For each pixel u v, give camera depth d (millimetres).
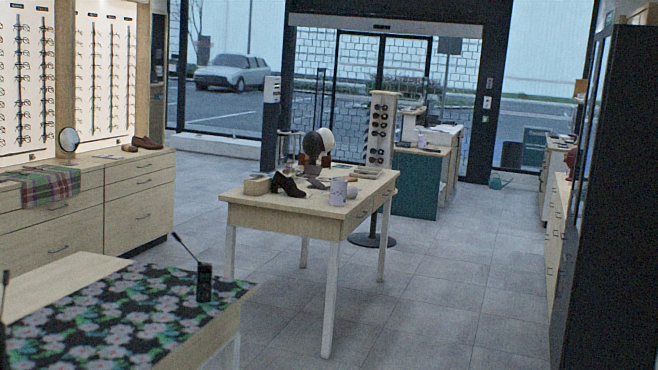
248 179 3848
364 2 9850
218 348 2268
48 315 2016
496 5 9193
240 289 2356
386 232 5094
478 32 9200
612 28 3002
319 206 3707
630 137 3019
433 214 7259
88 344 1850
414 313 4600
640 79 2965
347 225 3743
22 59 4325
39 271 2376
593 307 3197
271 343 3957
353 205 3798
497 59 9312
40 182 4059
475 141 9596
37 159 4583
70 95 4634
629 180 3051
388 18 9682
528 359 4022
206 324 2052
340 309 4565
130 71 5508
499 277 5527
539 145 10319
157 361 1785
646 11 3905
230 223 3855
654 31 2916
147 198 5290
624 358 3195
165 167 5495
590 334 3223
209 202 7294
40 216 4116
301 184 4267
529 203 8624
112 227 4877
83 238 4562
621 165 3050
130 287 2292
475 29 9205
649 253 3080
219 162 9765
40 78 4476
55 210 4243
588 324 3218
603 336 3206
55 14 4551
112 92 5279
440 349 4062
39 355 1765
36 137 4545
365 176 4635
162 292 2270
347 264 5546
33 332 1896
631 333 3165
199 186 8053
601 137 3055
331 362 3777
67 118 4668
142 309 2116
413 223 7096
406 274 5412
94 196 4618
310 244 6029
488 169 9610
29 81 4357
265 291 4787
